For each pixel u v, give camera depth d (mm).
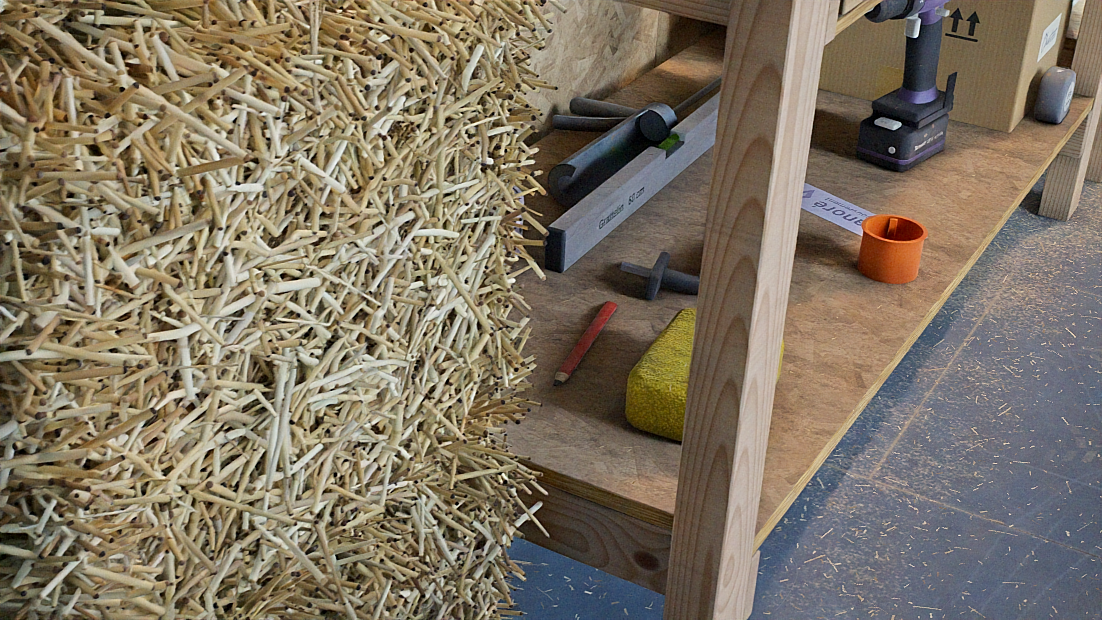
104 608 739
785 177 1072
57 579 699
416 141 884
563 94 2112
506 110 988
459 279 978
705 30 2492
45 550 711
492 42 916
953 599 1538
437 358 1024
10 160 622
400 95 859
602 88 2215
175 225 708
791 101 1037
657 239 1762
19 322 657
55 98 676
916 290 1683
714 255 1095
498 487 1085
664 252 1666
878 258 1685
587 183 1876
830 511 1658
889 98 1982
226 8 759
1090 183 2463
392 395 954
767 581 1549
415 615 1078
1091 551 1618
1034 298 2109
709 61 2291
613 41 2203
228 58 730
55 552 724
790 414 1451
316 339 857
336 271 868
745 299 1097
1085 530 1650
